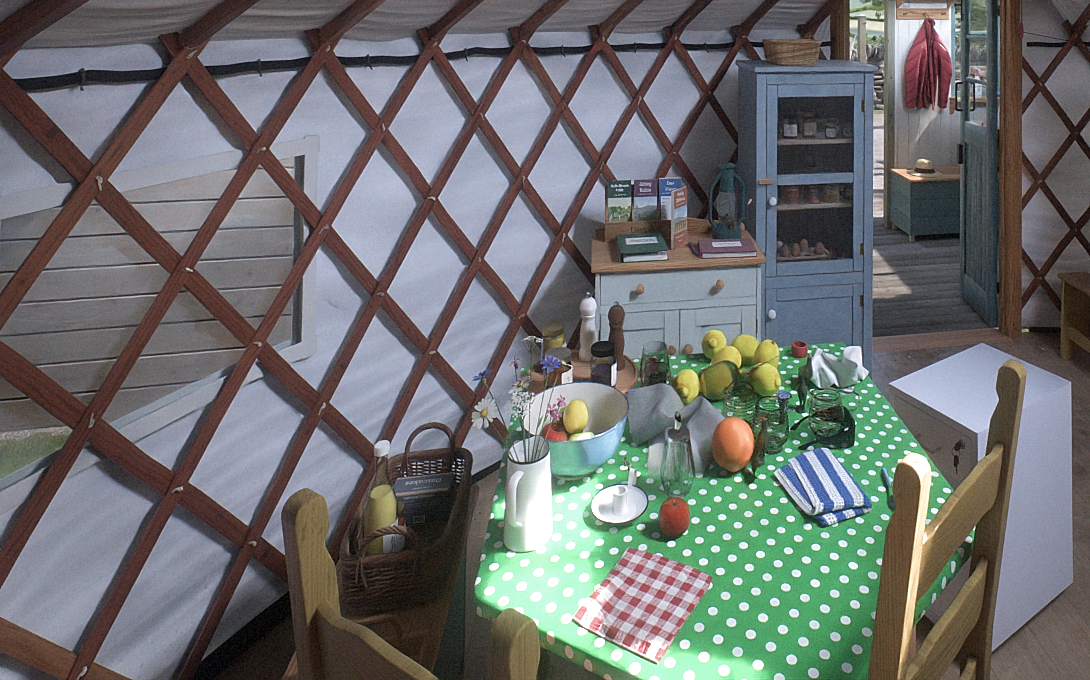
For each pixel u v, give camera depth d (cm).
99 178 171.8
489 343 292.3
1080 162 427.7
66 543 172.0
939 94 635.9
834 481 155.3
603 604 125.0
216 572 205.4
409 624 162.4
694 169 369.9
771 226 323.7
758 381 193.0
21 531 159.0
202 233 195.8
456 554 182.8
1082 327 398.0
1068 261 427.2
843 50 403.8
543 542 139.6
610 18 323.1
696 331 287.6
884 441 174.5
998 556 137.1
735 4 354.1
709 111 374.4
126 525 184.2
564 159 321.8
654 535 142.6
